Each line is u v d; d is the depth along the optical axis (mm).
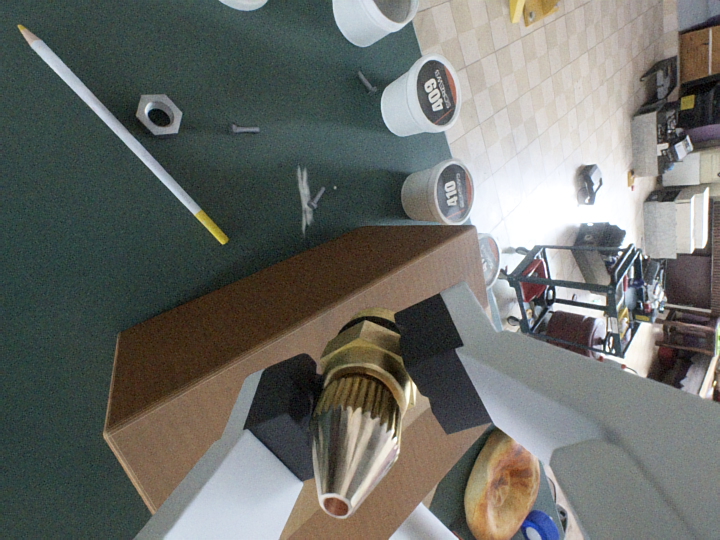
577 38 2320
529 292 1988
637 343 3885
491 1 1745
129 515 287
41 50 223
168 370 174
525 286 1974
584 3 2322
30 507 249
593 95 2561
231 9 294
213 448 55
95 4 243
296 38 331
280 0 318
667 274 4022
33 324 239
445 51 1585
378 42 389
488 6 1735
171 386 156
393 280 220
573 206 2560
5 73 221
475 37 1701
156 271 280
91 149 248
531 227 2219
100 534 276
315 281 246
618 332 1581
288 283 261
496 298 2054
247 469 53
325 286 229
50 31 231
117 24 251
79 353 256
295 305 211
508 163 1987
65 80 232
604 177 2850
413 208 418
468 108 1724
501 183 1964
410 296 231
